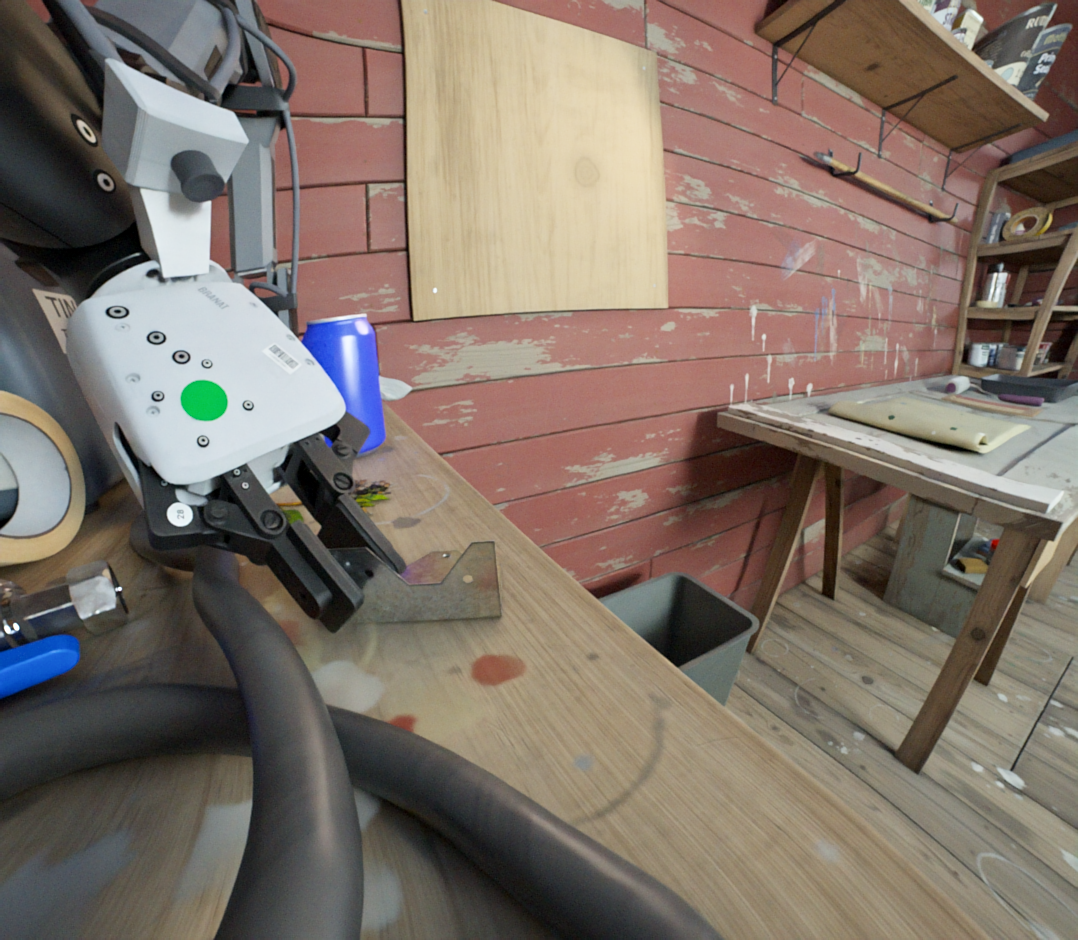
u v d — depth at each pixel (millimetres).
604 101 834
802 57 1049
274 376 192
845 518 1798
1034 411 1182
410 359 835
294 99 598
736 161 1049
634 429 1118
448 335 855
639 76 848
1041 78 1374
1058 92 1901
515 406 960
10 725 110
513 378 945
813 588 1700
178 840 99
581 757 132
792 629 1488
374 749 111
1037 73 1365
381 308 783
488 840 88
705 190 1029
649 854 99
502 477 990
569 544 1121
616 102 846
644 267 996
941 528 1311
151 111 127
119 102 128
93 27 136
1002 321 2512
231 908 59
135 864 95
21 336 255
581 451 1065
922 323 1807
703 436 1235
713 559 1402
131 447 157
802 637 1442
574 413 1029
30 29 143
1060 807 822
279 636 124
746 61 976
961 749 926
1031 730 969
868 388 1506
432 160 729
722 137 1008
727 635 1022
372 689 159
